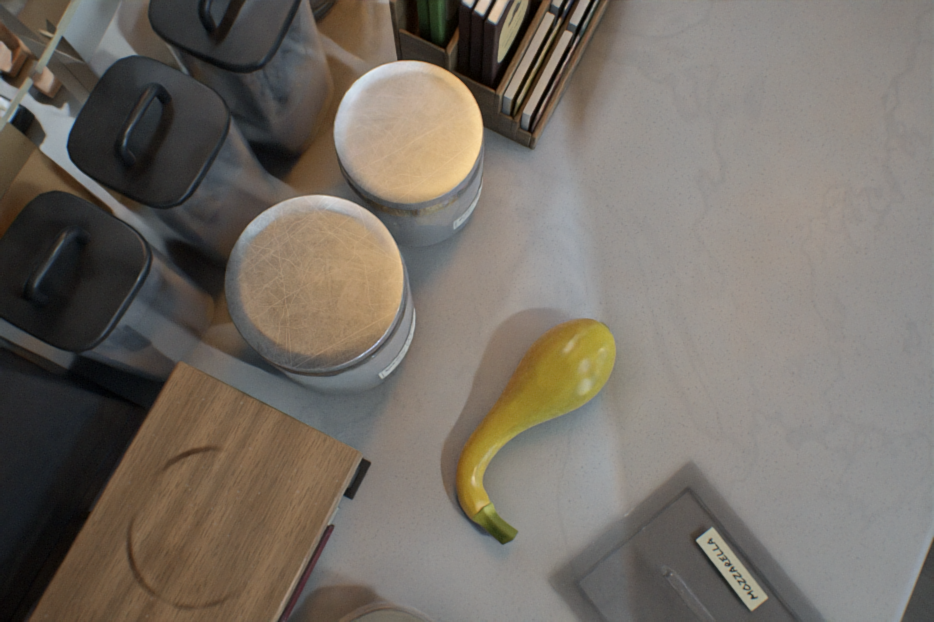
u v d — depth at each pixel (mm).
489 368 889
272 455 752
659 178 922
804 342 892
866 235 910
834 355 889
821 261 906
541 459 873
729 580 845
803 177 921
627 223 914
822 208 916
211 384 762
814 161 924
